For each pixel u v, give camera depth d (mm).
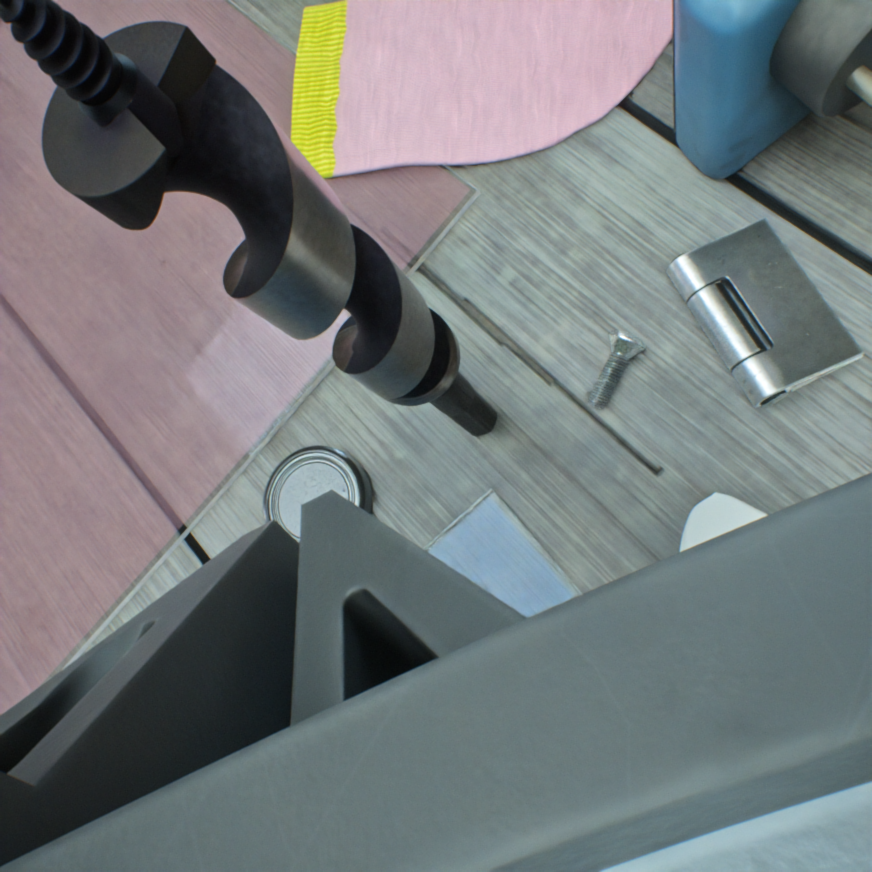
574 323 254
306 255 120
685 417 237
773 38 193
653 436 239
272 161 111
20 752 61
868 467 220
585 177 263
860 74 191
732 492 229
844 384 226
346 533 77
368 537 75
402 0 298
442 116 282
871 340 226
